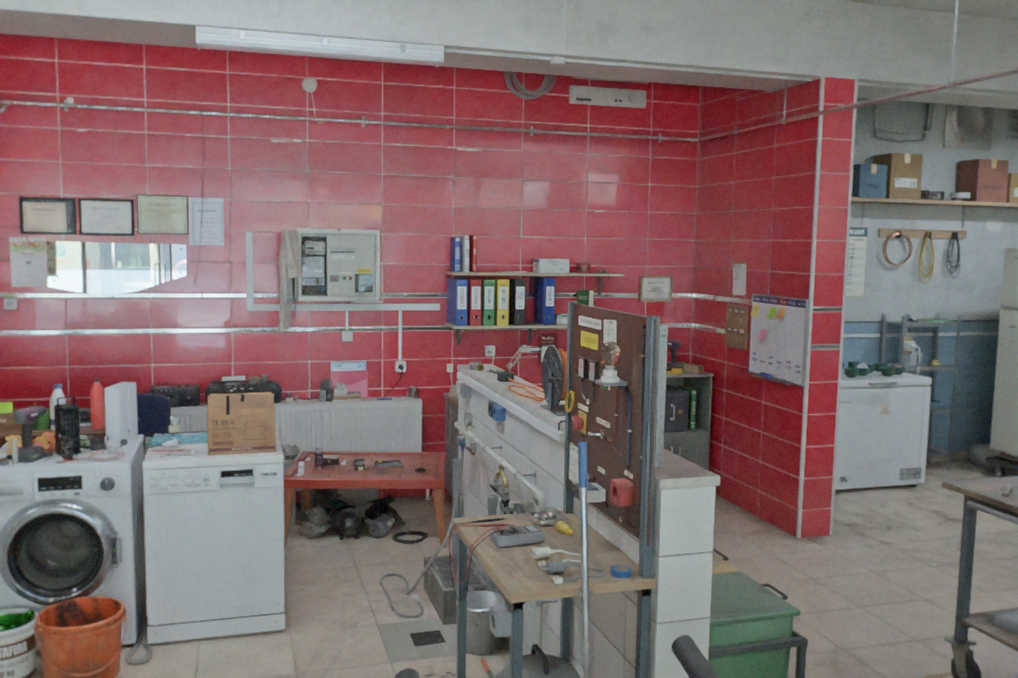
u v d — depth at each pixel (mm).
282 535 4153
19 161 5542
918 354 7646
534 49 4868
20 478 3805
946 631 4341
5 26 4473
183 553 4033
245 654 3976
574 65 5204
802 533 5705
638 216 6769
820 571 5121
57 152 5597
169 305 5881
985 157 7627
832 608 4596
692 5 5105
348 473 5471
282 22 4483
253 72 5876
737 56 5219
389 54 4674
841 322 5620
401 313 6317
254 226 5982
